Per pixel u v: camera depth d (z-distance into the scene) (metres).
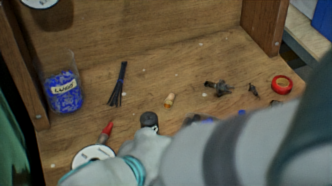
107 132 0.868
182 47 1.132
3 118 0.710
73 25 0.948
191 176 0.244
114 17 0.989
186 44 1.144
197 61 1.088
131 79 1.024
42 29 0.917
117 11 0.981
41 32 0.921
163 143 0.626
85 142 0.867
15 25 0.798
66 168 0.815
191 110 0.950
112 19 0.990
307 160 0.154
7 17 0.690
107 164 0.530
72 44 0.983
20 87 0.780
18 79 0.766
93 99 0.965
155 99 0.973
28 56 0.881
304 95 0.194
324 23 1.044
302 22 1.108
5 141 0.665
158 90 0.997
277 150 0.195
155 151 0.614
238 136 0.225
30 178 0.797
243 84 1.026
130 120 0.919
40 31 0.918
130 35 1.050
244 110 0.936
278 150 0.180
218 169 0.225
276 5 0.999
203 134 0.259
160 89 1.000
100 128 0.898
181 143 0.267
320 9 1.041
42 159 0.829
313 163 0.152
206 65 1.077
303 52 1.045
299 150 0.161
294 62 1.310
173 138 0.283
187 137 0.270
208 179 0.231
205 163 0.234
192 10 1.095
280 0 0.975
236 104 0.971
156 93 0.989
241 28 1.215
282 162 0.172
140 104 0.959
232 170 0.217
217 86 0.970
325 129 0.150
